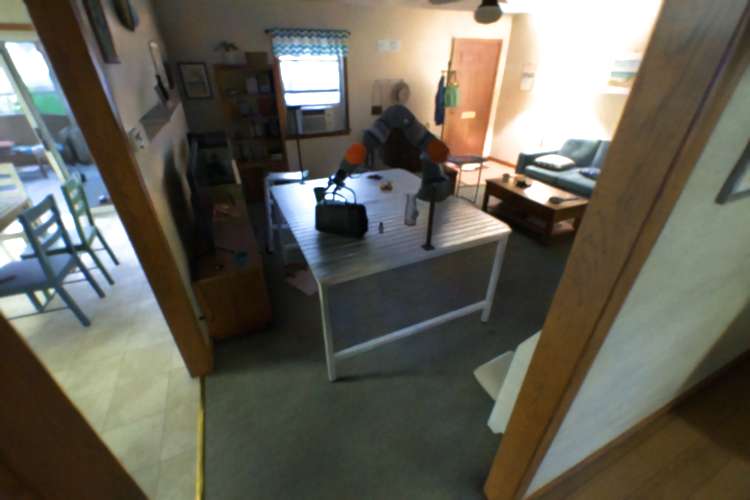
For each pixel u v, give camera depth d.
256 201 4.638
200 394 1.952
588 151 4.432
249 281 2.192
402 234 2.013
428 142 2.204
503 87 5.854
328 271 1.664
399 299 2.728
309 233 2.028
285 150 4.473
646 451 1.665
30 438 0.367
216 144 2.999
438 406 1.884
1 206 2.593
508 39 5.533
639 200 0.670
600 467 1.600
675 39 0.566
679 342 1.278
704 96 0.550
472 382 2.024
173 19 3.658
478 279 2.974
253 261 2.225
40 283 2.200
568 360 0.918
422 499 1.485
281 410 1.865
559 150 4.810
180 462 1.624
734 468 1.594
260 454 1.657
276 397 1.937
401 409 1.868
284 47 4.169
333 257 1.780
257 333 2.392
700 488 1.520
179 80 3.933
